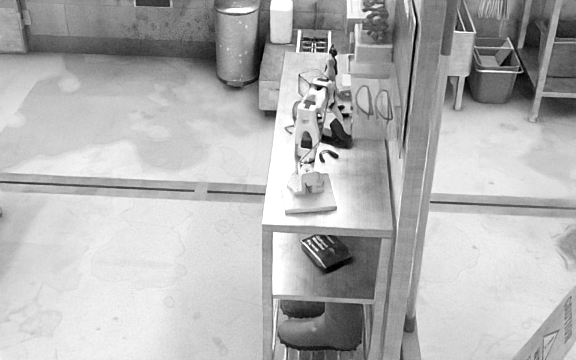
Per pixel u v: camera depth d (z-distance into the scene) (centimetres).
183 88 431.2
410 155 178.0
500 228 330.6
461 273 306.1
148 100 419.1
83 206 338.7
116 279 299.9
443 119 407.3
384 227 196.4
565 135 395.8
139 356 267.5
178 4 445.1
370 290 216.1
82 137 386.3
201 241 320.0
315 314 267.7
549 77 410.5
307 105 200.7
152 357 267.2
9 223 327.8
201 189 350.8
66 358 266.2
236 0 417.6
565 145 387.7
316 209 201.1
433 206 343.0
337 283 218.3
